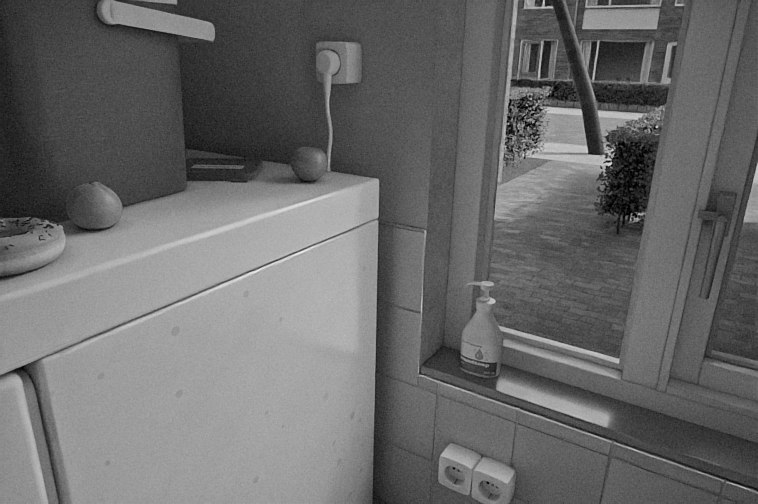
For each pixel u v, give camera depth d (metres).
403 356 1.077
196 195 0.819
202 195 0.819
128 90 0.723
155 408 0.644
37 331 0.512
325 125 1.035
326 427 0.965
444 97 0.937
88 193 0.638
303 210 0.797
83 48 0.660
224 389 0.734
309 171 0.888
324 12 0.972
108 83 0.697
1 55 0.601
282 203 0.786
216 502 0.764
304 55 1.018
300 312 0.838
